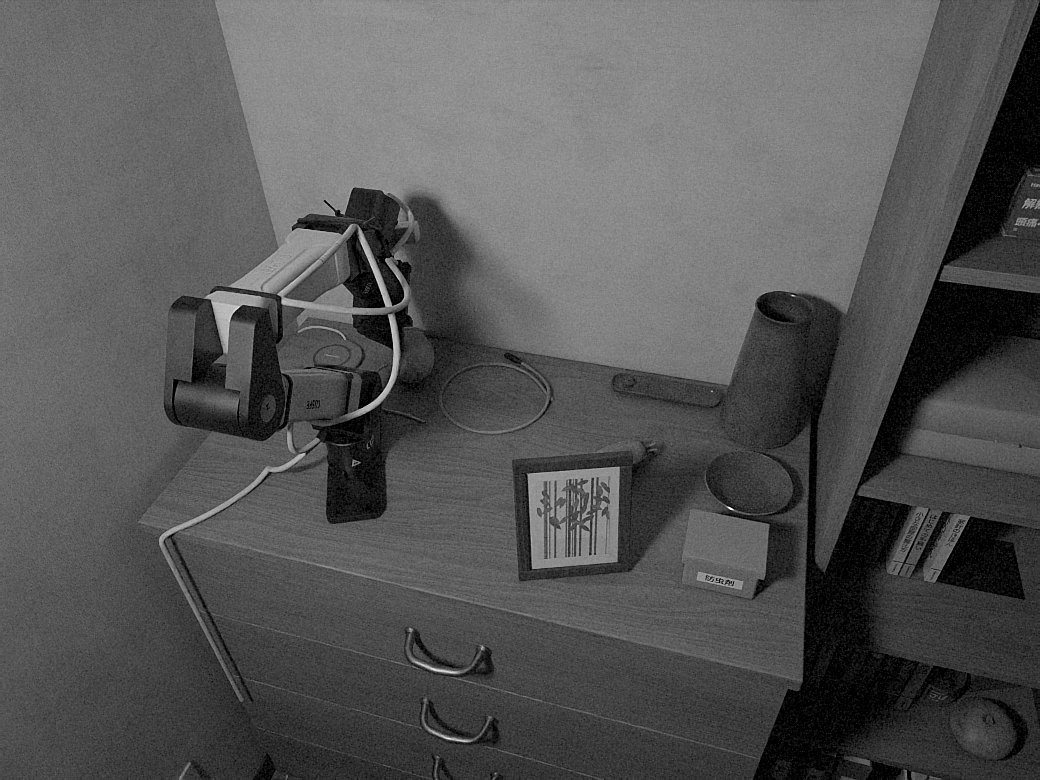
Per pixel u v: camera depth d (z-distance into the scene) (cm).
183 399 73.3
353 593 98.7
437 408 115.7
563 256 113.0
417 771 130.2
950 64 70.6
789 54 87.8
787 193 97.9
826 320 107.7
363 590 97.5
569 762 112.1
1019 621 106.2
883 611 107.9
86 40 84.7
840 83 88.2
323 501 102.7
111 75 88.7
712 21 87.9
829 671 125.6
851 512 107.0
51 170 83.2
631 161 101.0
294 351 126.6
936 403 85.1
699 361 118.1
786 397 102.7
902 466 89.4
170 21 96.0
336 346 125.6
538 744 111.2
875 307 85.8
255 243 120.8
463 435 111.4
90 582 99.0
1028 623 106.0
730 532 90.1
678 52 90.9
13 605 88.0
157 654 114.5
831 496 92.5
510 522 99.4
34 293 83.8
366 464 104.3
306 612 105.4
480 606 90.8
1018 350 91.1
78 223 87.8
